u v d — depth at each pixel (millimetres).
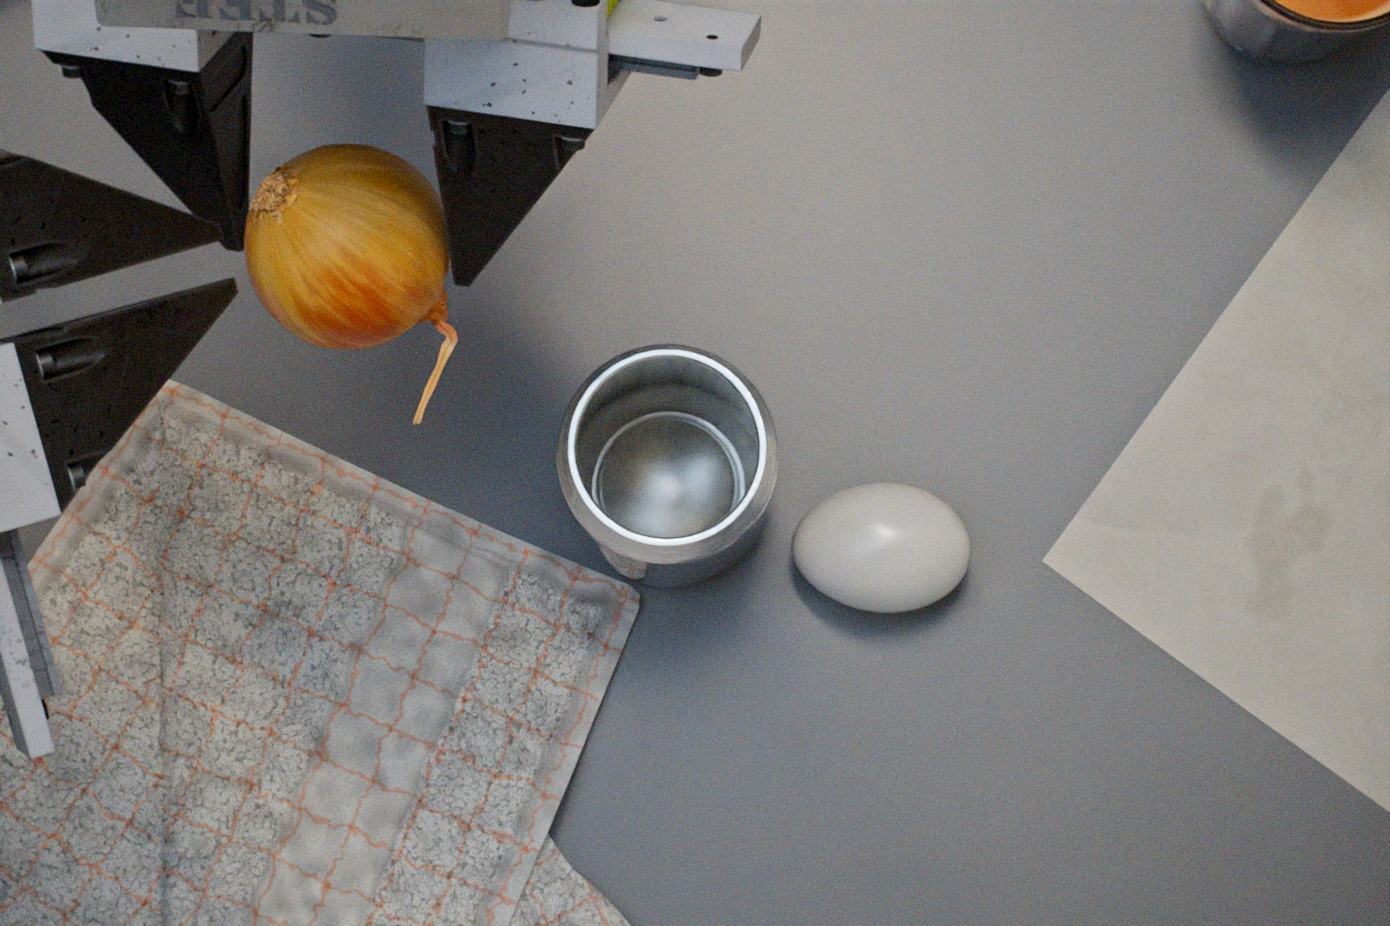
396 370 1130
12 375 816
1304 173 1140
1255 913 1111
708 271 1135
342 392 1129
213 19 758
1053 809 1115
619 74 828
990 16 1146
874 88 1143
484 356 1131
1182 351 1133
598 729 1117
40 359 822
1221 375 1131
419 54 1143
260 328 1132
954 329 1133
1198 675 1120
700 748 1116
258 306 1133
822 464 1128
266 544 1103
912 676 1119
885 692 1119
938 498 1099
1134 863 1113
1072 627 1122
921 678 1119
